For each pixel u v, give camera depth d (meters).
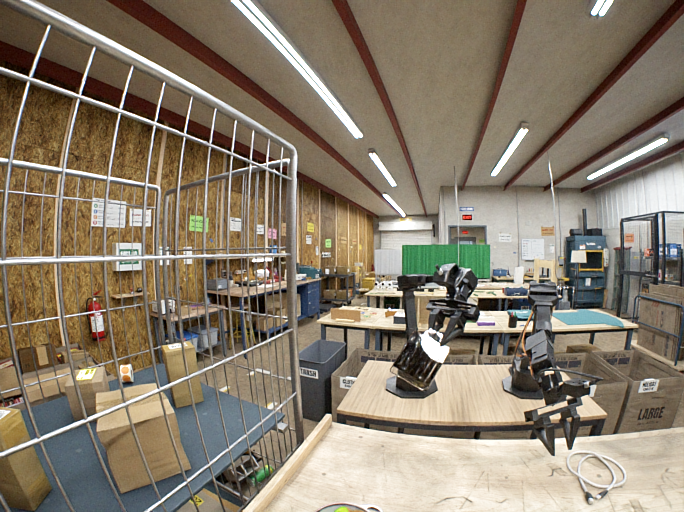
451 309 0.610
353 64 2.038
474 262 4.919
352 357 2.228
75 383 0.192
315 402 1.928
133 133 2.301
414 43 1.681
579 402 0.376
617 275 3.946
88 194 1.898
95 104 0.207
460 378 0.957
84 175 0.617
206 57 1.618
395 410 0.779
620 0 0.703
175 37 1.301
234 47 1.675
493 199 6.123
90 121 1.781
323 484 0.489
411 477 0.497
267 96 2.475
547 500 0.326
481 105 2.516
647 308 1.851
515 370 0.813
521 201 5.824
